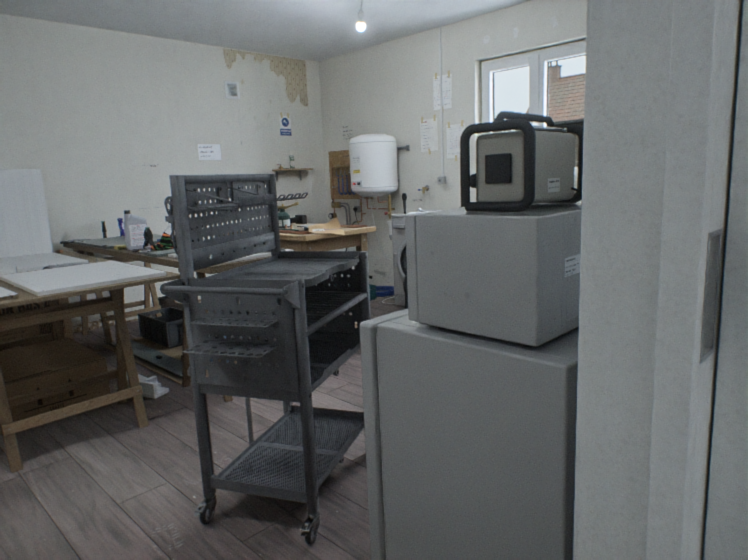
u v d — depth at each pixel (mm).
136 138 4820
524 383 1027
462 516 1192
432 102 5118
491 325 1096
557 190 1207
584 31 4042
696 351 614
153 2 3946
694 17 558
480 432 1120
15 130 4179
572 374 976
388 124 5549
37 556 1800
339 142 6105
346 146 6035
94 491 2173
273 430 2330
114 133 4686
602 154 730
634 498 773
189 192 1803
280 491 1833
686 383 618
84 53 4464
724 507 691
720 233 634
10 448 2352
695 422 641
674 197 597
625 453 772
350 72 5815
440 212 1204
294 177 6062
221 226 1987
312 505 1792
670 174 597
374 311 4900
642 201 703
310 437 1757
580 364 807
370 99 5671
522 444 1051
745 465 667
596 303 768
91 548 1828
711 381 676
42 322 2487
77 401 2958
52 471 2343
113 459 2424
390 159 5260
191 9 4140
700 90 565
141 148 4858
